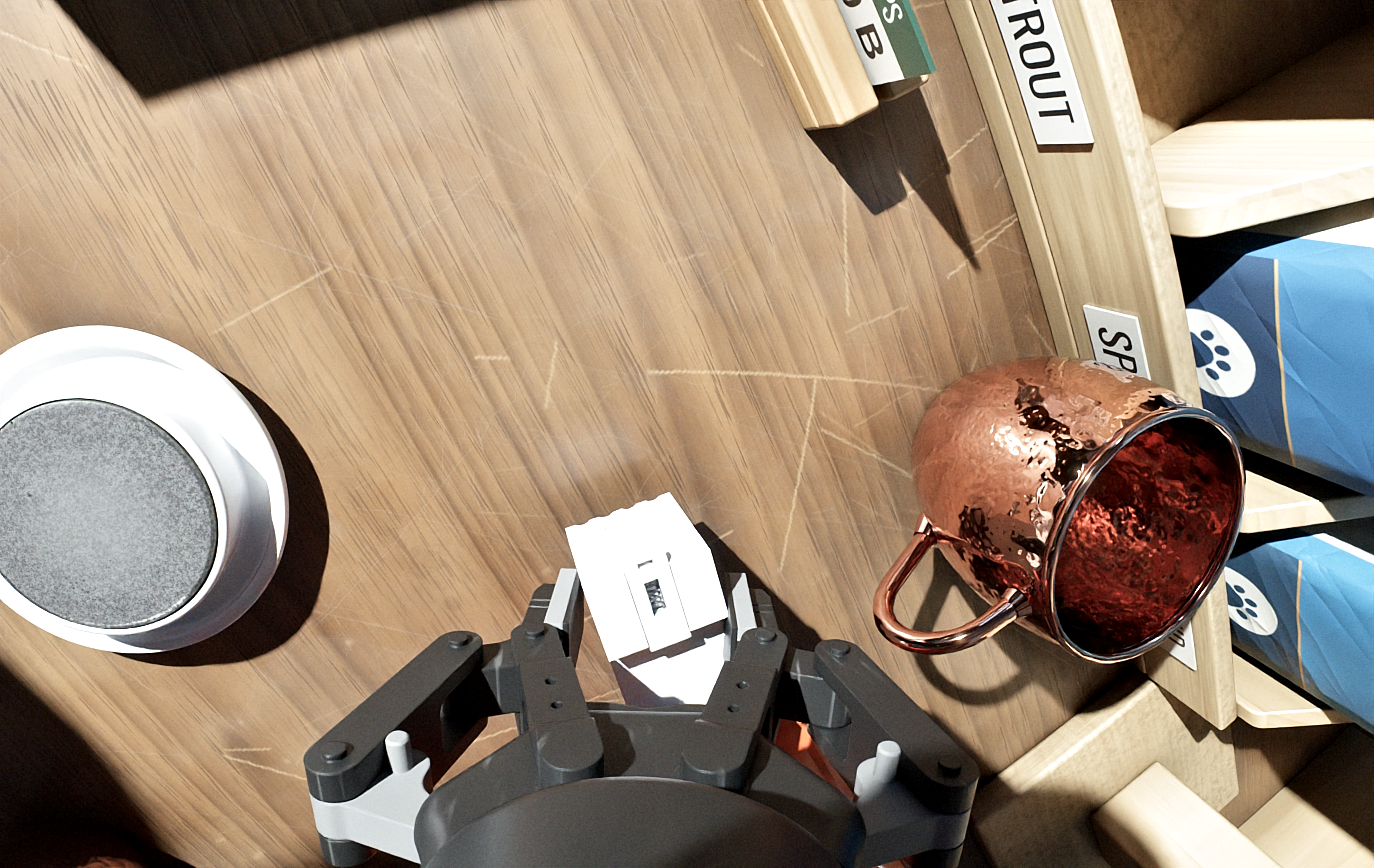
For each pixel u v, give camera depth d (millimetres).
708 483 276
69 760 231
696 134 242
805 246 263
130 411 190
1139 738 374
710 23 233
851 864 124
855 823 132
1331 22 294
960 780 140
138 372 204
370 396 233
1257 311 227
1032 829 367
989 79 255
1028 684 358
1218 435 225
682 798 101
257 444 215
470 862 95
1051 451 214
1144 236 227
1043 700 365
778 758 148
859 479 295
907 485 302
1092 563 280
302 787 261
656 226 246
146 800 244
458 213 227
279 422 227
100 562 196
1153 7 263
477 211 228
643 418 262
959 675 341
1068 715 375
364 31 205
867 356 281
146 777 241
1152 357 251
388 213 221
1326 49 290
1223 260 234
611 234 242
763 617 214
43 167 187
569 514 263
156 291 206
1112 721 362
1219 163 234
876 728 160
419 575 253
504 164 227
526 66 221
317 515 238
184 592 206
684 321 257
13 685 219
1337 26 295
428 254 227
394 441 239
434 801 131
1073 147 235
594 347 251
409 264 227
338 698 256
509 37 217
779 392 275
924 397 293
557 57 223
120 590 200
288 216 212
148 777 242
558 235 238
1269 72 289
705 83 238
